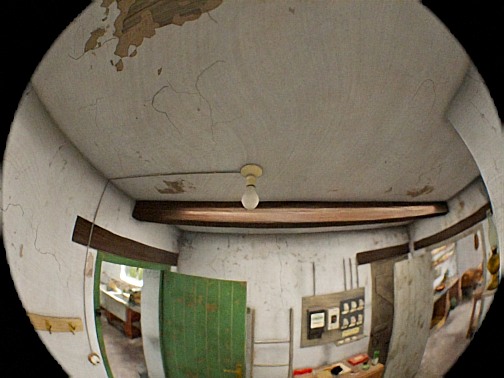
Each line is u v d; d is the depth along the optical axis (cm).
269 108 33.8
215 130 40.4
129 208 79.1
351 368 62.8
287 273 132.2
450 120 16.0
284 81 26.8
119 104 26.2
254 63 23.2
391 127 32.3
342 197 77.6
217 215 80.0
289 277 130.4
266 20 14.4
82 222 41.0
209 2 9.9
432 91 14.9
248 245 146.4
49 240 18.8
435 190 60.3
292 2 10.2
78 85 13.3
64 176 29.3
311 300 117.1
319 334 96.3
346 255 135.5
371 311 104.4
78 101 17.6
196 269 135.6
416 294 73.9
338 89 26.5
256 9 12.2
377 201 80.7
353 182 62.9
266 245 145.7
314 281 125.3
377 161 47.5
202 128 39.4
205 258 140.8
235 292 103.1
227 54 21.1
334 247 140.5
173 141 43.1
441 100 14.9
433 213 72.0
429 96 16.9
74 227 35.4
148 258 94.0
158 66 20.6
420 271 83.9
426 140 31.3
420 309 64.5
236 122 38.0
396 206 78.0
